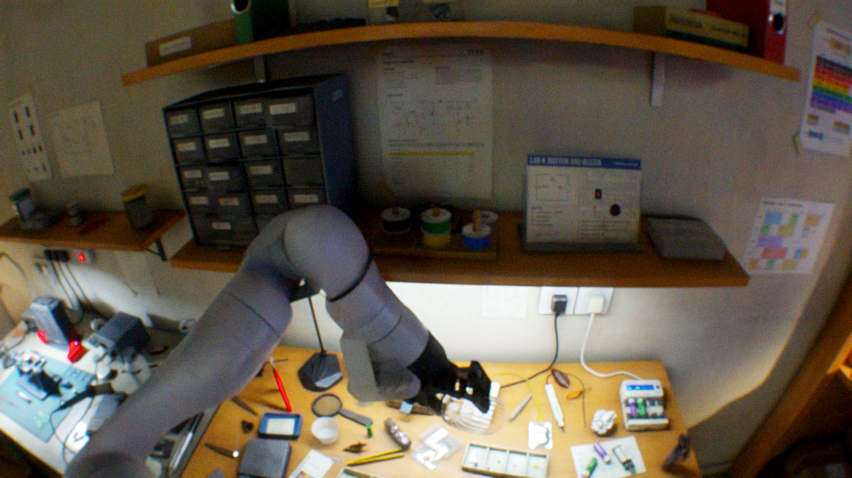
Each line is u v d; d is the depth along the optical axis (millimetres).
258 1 500
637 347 936
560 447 747
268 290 333
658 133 683
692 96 633
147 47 540
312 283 377
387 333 423
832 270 730
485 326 961
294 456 760
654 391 796
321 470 731
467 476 712
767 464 1149
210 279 1023
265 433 792
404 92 725
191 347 294
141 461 272
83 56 746
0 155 950
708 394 997
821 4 454
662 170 716
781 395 974
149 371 952
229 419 838
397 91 726
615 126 694
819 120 574
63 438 721
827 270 734
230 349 301
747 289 807
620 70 641
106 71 763
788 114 593
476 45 665
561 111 699
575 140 721
